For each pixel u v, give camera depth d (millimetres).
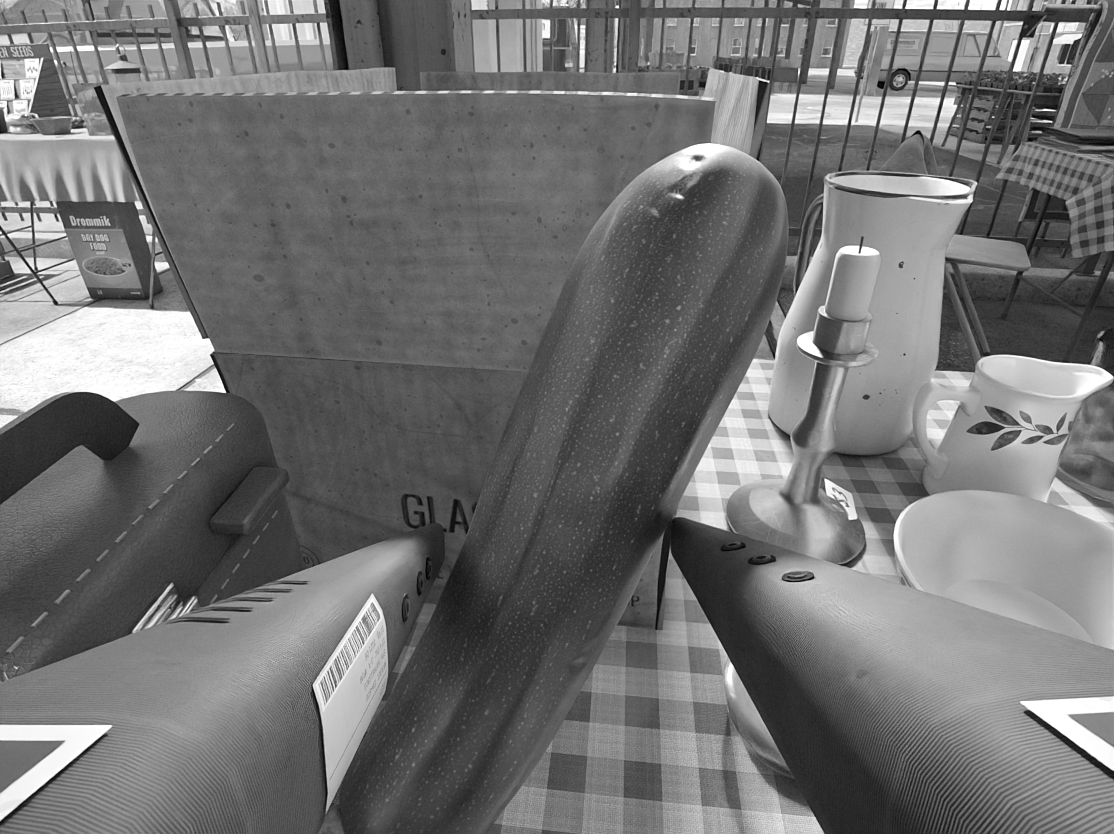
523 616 126
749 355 145
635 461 131
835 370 336
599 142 198
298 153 216
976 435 388
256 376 285
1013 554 351
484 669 124
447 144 208
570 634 128
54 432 171
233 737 56
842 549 369
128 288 2967
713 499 424
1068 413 362
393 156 213
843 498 406
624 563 132
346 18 1234
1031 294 2944
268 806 57
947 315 2802
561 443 132
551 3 2713
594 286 140
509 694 124
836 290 318
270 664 68
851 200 402
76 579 148
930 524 354
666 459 135
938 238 393
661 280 134
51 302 2980
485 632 126
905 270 406
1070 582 334
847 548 370
